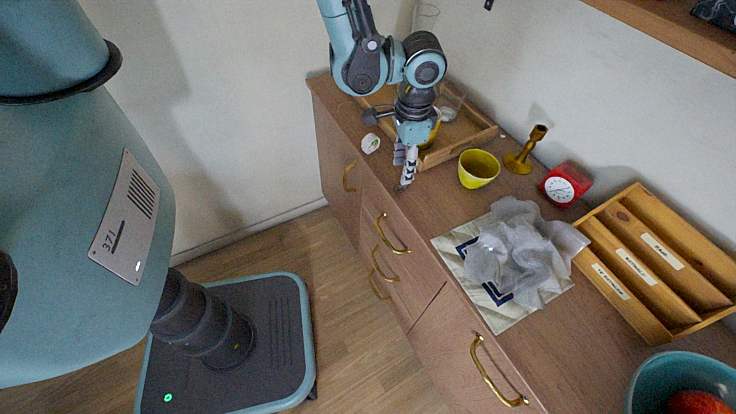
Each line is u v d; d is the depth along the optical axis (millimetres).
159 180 533
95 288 354
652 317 562
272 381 991
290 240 1559
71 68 377
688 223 582
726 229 570
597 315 611
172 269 674
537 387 528
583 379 541
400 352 1293
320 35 971
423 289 813
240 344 954
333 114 908
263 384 984
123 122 466
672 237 609
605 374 549
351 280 1460
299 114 1160
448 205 743
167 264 504
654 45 563
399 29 1104
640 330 590
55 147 333
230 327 852
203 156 1083
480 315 593
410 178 652
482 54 903
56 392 1123
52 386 1133
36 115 358
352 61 400
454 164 826
